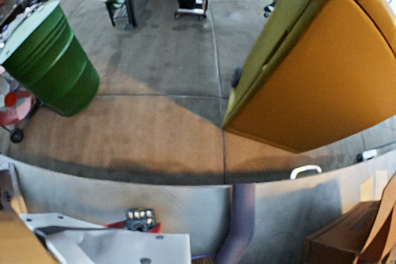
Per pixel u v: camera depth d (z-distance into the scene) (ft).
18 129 2.729
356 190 0.840
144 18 5.170
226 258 0.520
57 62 2.064
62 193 0.620
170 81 4.295
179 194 0.723
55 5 1.291
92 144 3.494
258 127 3.258
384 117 1.205
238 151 3.908
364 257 0.409
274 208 0.746
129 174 3.418
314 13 0.814
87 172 3.260
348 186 0.842
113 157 3.482
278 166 3.909
